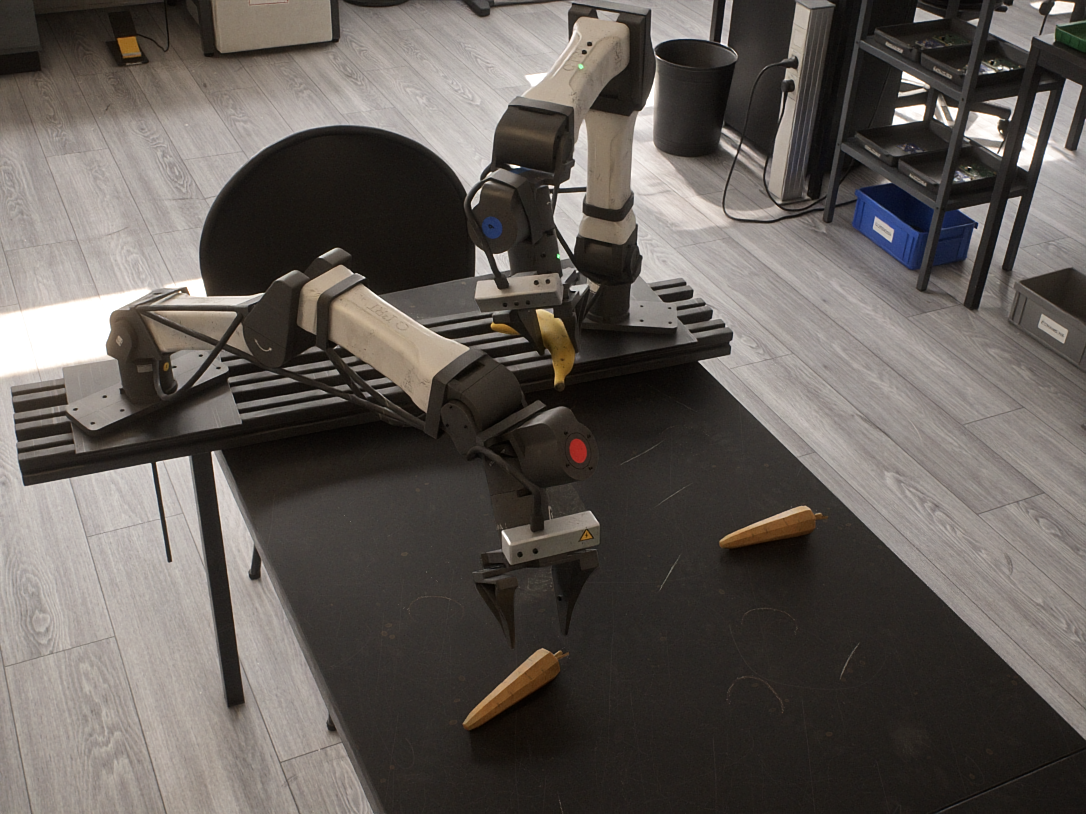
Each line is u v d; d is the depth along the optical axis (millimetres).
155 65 4686
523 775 1233
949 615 1438
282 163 2138
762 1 4086
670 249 3696
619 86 1563
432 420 1278
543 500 1282
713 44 4231
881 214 3719
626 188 1689
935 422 3044
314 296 1311
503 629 1327
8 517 2626
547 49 4997
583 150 4234
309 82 4616
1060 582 2601
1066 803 1233
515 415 1259
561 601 1330
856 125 4088
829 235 3810
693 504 1579
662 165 4164
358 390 1358
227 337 1385
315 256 2210
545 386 1764
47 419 1597
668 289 1928
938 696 1339
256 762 2149
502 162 1403
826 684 1346
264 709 2243
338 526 1517
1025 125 3190
